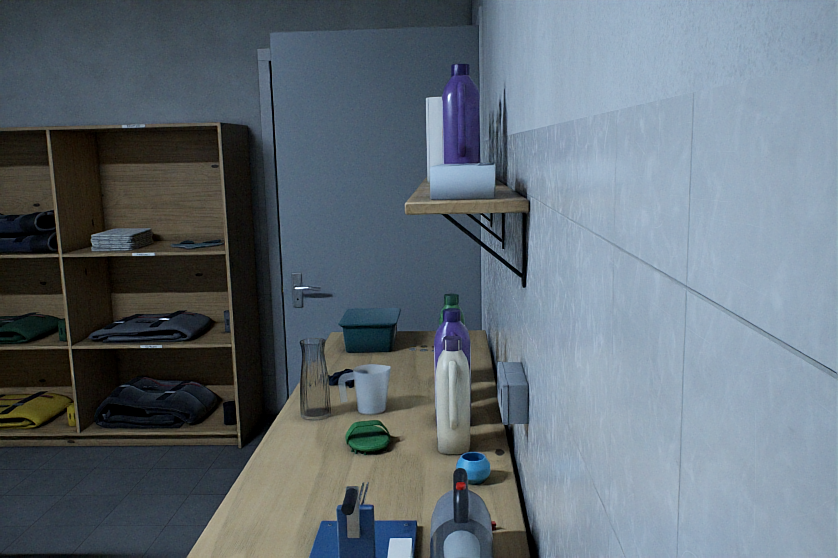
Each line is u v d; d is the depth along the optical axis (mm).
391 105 3113
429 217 3179
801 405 306
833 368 280
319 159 3171
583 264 804
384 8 4250
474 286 3214
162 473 3847
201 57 4332
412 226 3190
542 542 1223
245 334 4265
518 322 1599
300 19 4277
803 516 306
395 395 2166
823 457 288
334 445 1808
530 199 1322
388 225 3197
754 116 348
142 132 4407
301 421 1974
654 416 530
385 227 3199
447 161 1815
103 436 4220
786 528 322
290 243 3240
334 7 4259
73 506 3506
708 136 411
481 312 3231
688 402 453
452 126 1796
